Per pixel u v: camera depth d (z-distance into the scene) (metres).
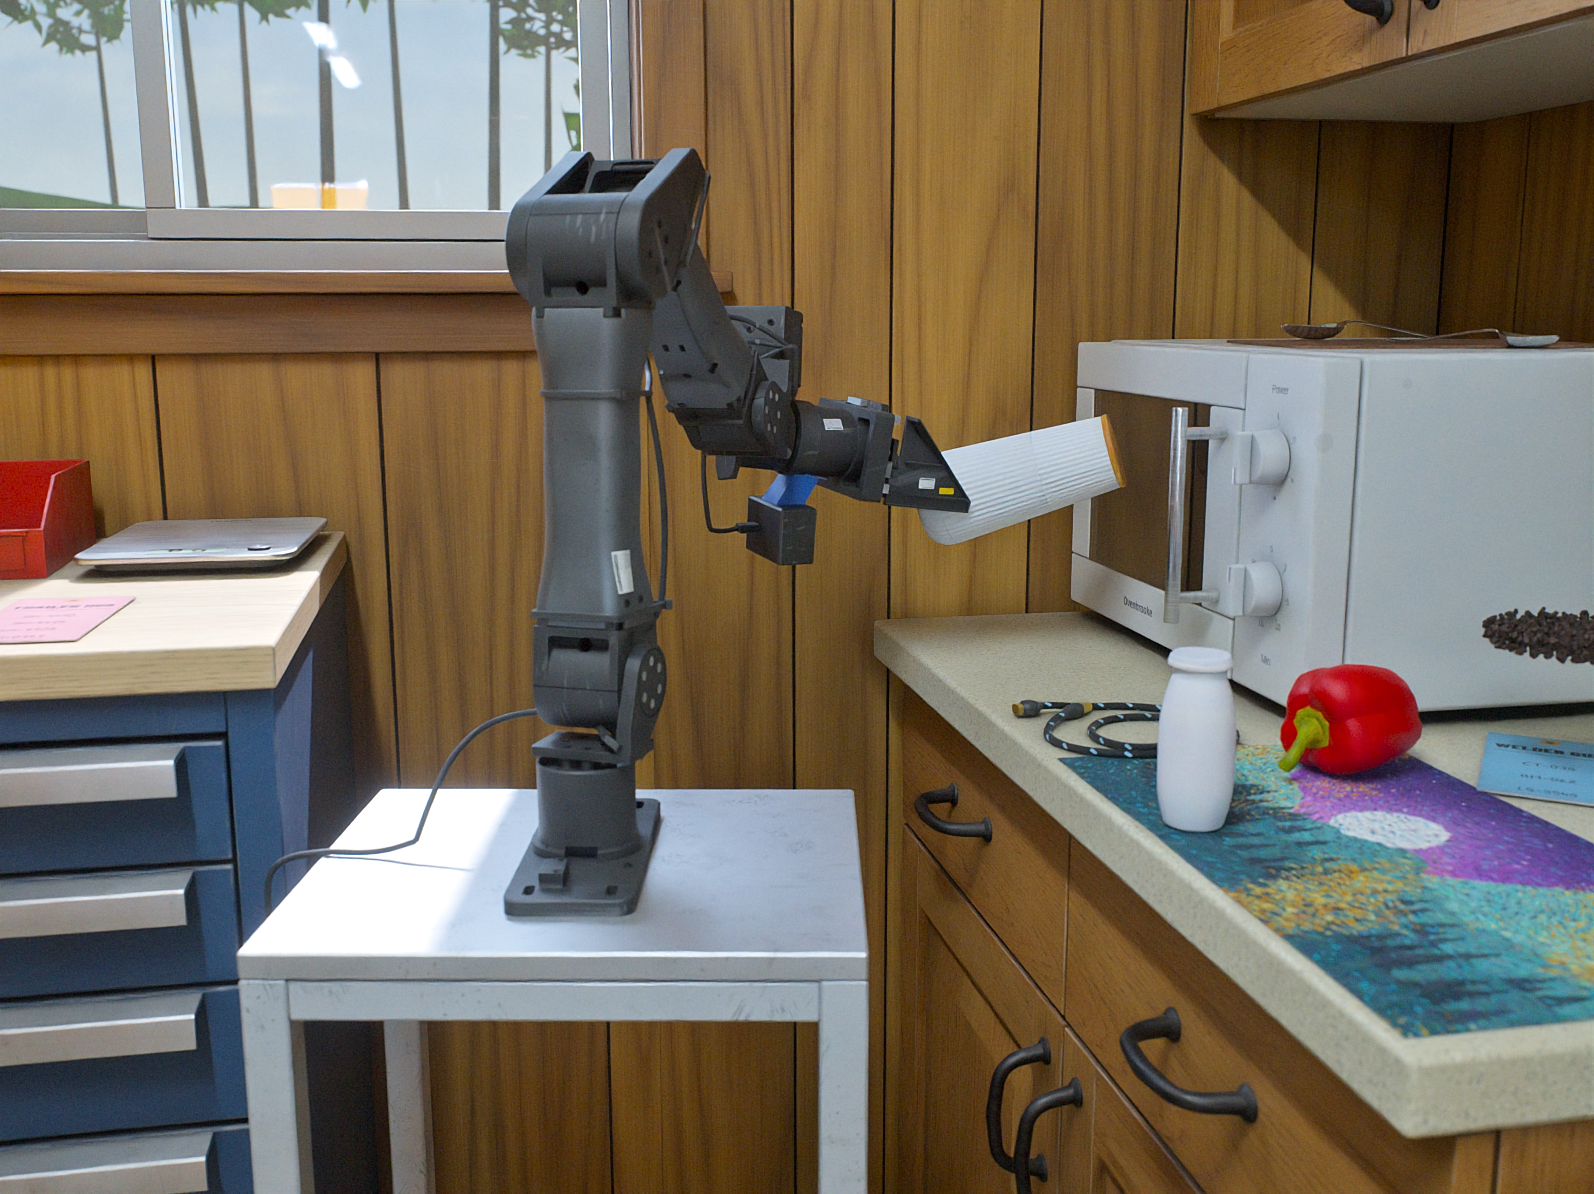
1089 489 1.289
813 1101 1.694
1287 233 1.616
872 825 1.648
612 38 1.515
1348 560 1.095
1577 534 1.124
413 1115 1.142
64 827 0.996
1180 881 0.850
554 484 0.937
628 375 0.930
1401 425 1.082
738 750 1.605
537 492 1.519
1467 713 1.173
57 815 0.994
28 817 0.990
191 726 0.999
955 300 1.562
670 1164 1.676
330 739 1.323
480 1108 1.623
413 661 1.526
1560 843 0.888
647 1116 1.660
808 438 1.231
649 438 1.530
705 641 1.578
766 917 0.885
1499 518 1.110
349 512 1.488
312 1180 0.888
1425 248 1.648
